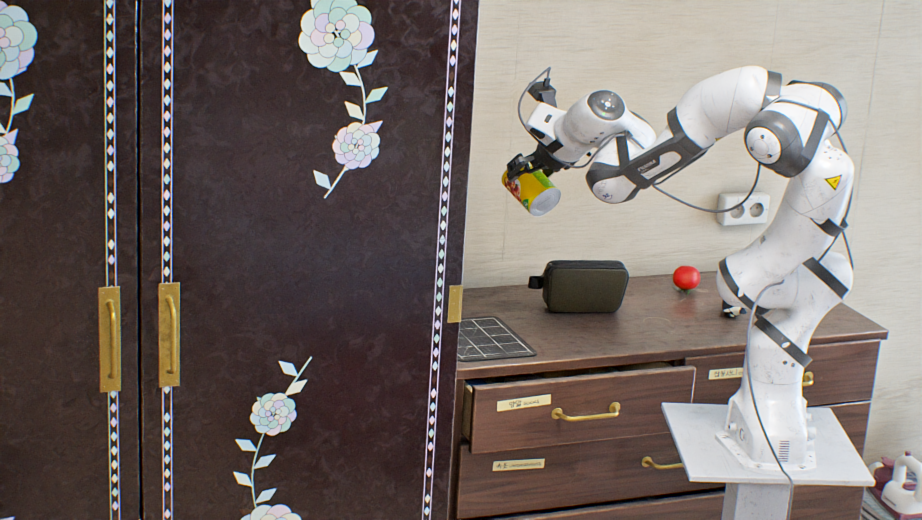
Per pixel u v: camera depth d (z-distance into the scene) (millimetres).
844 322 3754
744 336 3633
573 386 3399
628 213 3936
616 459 3565
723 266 3054
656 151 3040
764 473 3057
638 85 3834
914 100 4118
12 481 2952
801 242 2963
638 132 3167
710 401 3601
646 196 3938
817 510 3777
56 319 2883
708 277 4008
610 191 3138
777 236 2989
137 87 3055
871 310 4286
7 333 2860
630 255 3976
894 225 4222
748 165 4009
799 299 3058
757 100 2912
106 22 2745
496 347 3484
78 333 2905
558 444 3434
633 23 3777
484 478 3463
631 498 3870
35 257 2834
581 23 3732
